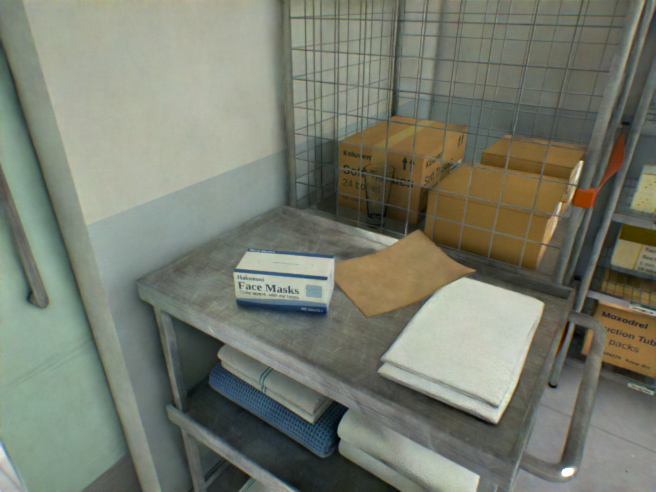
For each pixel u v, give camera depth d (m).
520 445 0.618
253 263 0.935
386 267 1.068
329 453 1.057
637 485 1.575
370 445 0.958
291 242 1.185
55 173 0.904
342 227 1.233
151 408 1.211
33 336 1.028
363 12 1.539
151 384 1.187
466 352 0.788
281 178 1.410
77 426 1.192
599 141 0.887
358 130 1.725
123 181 0.961
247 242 1.185
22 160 0.912
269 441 1.100
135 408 1.180
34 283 0.945
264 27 1.179
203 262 1.095
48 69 0.785
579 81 1.854
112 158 0.927
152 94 0.963
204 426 1.138
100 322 1.081
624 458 1.668
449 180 1.279
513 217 1.113
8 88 0.859
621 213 1.560
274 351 0.792
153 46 0.935
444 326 0.850
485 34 1.980
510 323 0.857
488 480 0.625
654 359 1.744
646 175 1.519
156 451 1.272
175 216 1.103
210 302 0.951
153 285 0.962
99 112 0.879
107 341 1.104
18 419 1.052
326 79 1.466
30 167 0.928
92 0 0.814
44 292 0.966
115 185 0.949
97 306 1.053
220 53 1.083
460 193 1.194
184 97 1.032
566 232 0.991
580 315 0.916
